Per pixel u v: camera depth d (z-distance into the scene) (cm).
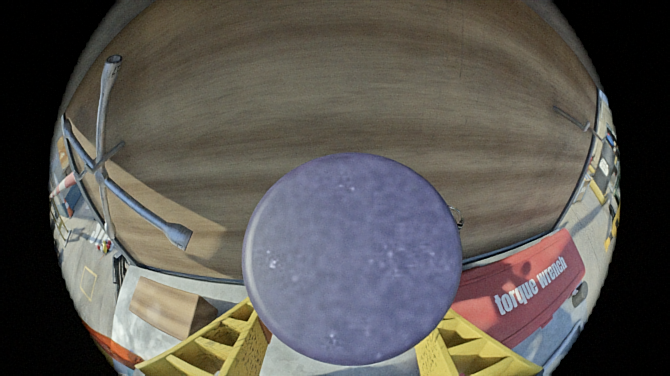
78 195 205.8
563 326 14.7
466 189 26.2
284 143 21.0
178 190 23.8
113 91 13.2
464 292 28.2
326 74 16.9
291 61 16.0
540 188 27.5
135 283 33.8
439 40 14.6
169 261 36.0
